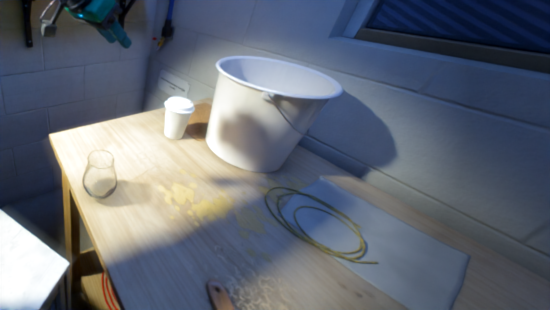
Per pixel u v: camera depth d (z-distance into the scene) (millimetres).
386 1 630
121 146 751
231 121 641
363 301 401
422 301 401
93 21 425
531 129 436
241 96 596
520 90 439
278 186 613
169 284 418
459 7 535
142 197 580
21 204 1523
